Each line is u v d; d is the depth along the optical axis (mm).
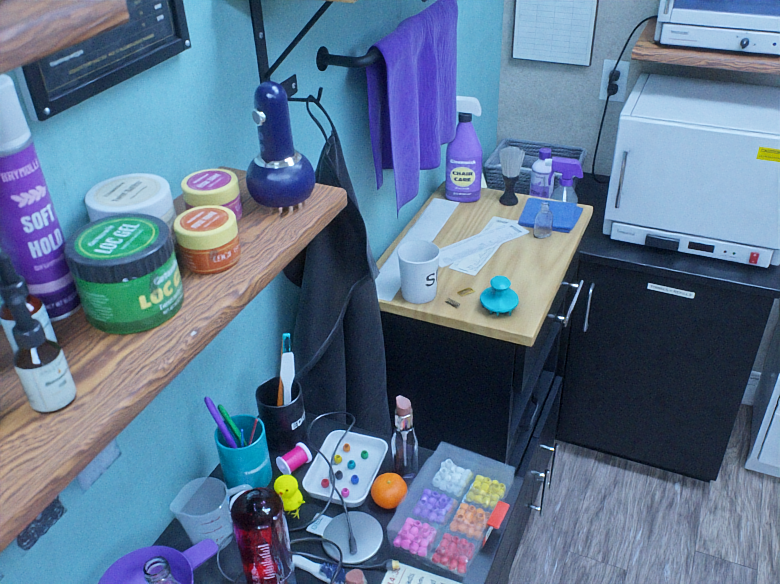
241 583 1012
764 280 1790
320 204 947
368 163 1512
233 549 1056
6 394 675
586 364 2109
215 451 1207
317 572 1013
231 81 1038
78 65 776
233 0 1004
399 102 1344
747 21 1658
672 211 1826
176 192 980
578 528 2120
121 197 811
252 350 1247
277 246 868
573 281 1979
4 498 579
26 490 585
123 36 824
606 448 2247
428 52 1426
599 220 2040
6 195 680
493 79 2188
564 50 2103
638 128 1751
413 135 1402
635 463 2306
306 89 1227
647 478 2258
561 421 2262
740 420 2440
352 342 1349
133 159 894
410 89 1354
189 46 917
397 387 1631
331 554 1037
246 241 879
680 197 1799
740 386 1946
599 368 2098
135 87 872
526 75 2208
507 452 1617
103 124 839
